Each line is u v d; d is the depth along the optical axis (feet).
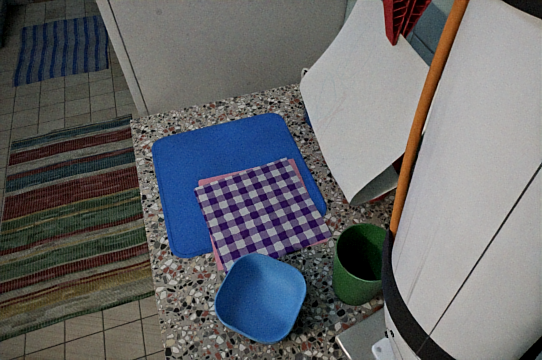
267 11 2.330
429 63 1.844
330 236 1.817
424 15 1.788
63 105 5.290
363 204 1.934
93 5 6.908
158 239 1.817
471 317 0.472
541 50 0.290
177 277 1.702
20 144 4.828
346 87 1.627
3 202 4.311
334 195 1.968
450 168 0.419
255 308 1.600
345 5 2.470
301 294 1.580
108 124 5.038
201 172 2.054
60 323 3.499
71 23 6.539
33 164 4.628
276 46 2.547
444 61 0.493
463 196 0.408
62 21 6.578
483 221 0.393
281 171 2.047
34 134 4.954
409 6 1.239
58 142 4.846
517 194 0.348
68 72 5.720
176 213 1.898
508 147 0.339
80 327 3.477
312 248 1.787
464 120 0.383
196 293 1.657
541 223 0.342
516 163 0.337
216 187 1.984
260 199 1.938
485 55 0.343
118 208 4.241
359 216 1.891
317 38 2.601
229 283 1.593
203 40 2.345
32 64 5.847
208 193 1.962
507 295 0.413
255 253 1.608
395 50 1.368
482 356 0.501
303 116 2.299
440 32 1.715
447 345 0.539
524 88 0.310
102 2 1.997
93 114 5.176
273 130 2.241
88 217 4.171
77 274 3.772
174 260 1.751
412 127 0.579
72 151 4.753
